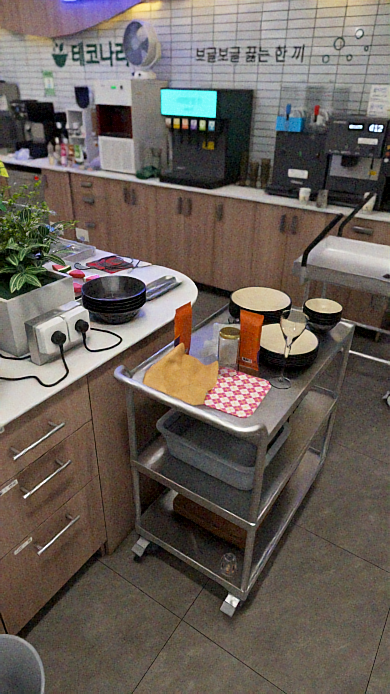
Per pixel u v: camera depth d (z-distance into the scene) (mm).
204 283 3963
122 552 1798
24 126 5299
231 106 3441
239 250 3626
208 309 3750
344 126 2935
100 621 1567
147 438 1760
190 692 1389
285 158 3373
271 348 1441
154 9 3850
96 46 4313
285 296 1728
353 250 2881
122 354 1462
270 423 1197
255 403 1265
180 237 3901
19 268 1241
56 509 1413
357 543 1853
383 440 2397
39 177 4561
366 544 1850
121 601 1628
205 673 1435
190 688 1398
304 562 1775
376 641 1527
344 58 3225
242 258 3641
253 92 3676
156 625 1559
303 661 1470
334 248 2943
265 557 1574
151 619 1576
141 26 3823
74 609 1601
